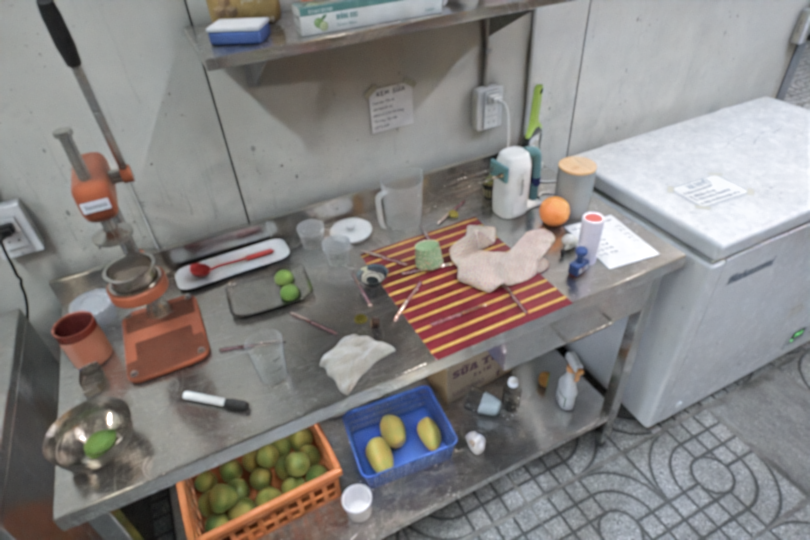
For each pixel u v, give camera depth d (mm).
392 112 1440
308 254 1397
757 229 1377
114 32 1063
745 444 1833
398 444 1635
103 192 904
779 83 2164
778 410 1932
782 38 2013
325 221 1495
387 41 1326
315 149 1402
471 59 1462
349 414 1689
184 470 932
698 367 1728
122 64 1100
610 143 1837
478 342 1115
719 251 1344
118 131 1166
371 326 1152
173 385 1070
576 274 1251
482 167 1645
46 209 1189
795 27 2006
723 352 1754
